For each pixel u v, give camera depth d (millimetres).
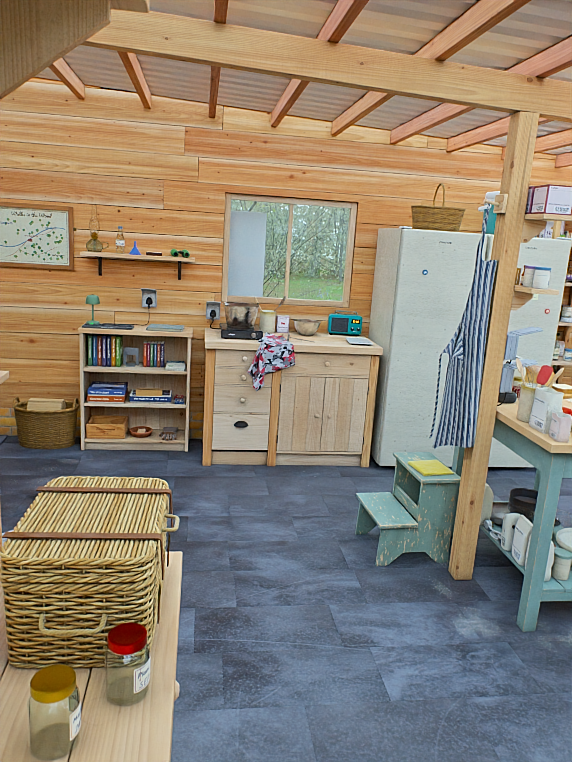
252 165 4486
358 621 2707
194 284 4629
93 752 870
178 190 4454
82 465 4236
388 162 4613
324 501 3915
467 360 2857
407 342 4282
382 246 4564
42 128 4239
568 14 2153
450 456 4536
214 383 4255
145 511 1167
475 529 3040
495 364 2846
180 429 4862
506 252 2727
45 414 4398
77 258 4471
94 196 4388
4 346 4544
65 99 4217
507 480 4475
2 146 4231
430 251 4152
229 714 2139
